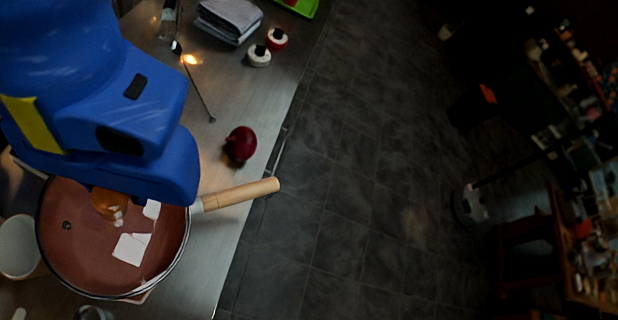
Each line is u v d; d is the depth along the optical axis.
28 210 0.336
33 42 0.071
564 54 2.759
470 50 3.313
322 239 1.459
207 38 0.691
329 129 1.813
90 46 0.099
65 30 0.081
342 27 2.447
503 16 2.785
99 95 0.117
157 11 0.652
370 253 1.555
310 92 1.880
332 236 1.493
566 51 2.706
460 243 1.950
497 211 2.401
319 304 1.294
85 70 0.101
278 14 0.871
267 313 1.167
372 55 2.458
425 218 1.879
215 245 0.493
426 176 2.074
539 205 3.031
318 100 1.882
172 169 0.179
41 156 0.160
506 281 2.051
